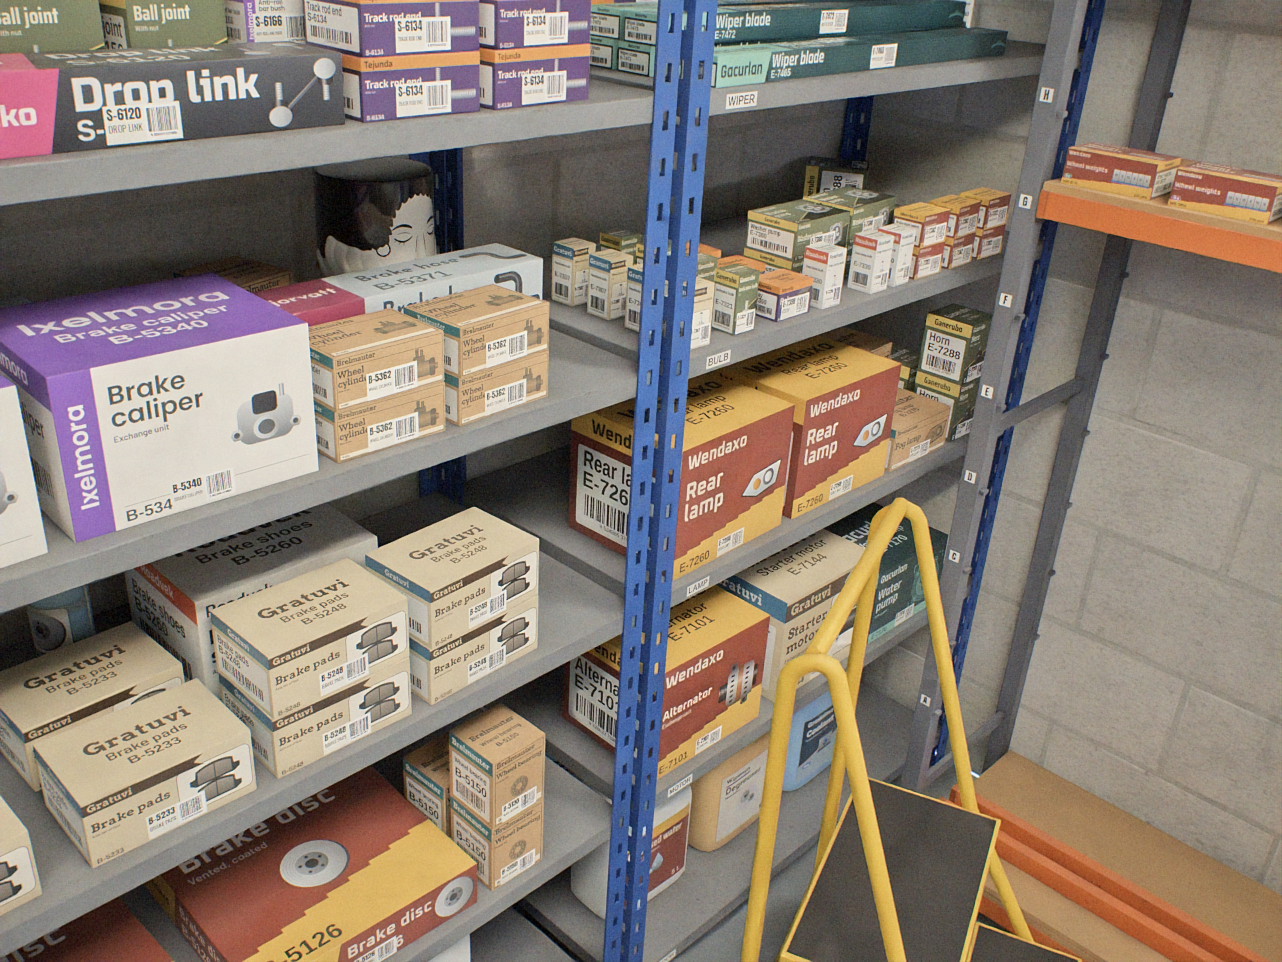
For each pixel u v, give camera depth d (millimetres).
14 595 952
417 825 1605
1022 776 2449
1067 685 2404
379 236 1365
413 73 1066
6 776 1232
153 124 919
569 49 1187
